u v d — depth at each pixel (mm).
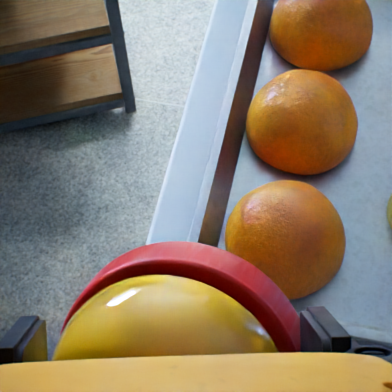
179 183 526
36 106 1555
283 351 241
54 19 1412
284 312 245
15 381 150
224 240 502
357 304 477
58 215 1501
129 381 143
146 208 1502
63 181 1539
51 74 1595
